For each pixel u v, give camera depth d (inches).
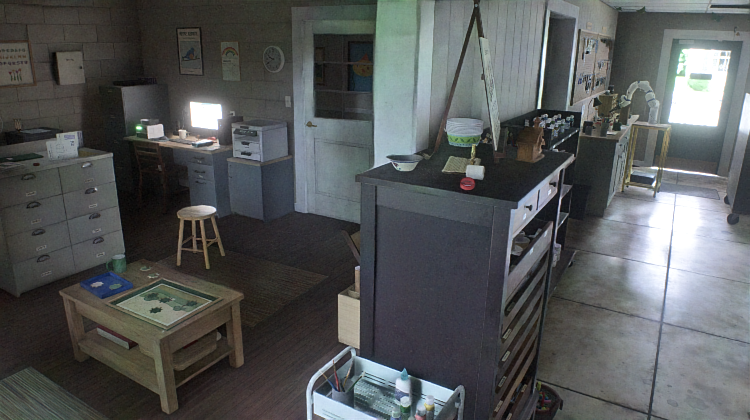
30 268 148.80
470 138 87.21
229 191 221.63
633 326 138.72
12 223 142.37
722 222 224.58
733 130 298.66
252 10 215.57
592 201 229.02
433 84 100.76
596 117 265.53
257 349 126.10
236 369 118.07
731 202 225.27
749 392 110.95
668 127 252.29
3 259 146.24
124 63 251.84
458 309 66.35
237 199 218.60
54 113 226.61
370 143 202.04
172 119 259.37
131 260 175.38
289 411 104.84
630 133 260.45
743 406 106.45
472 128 86.48
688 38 299.62
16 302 144.84
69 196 155.74
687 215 233.49
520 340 79.08
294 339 130.78
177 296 112.41
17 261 145.21
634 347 128.81
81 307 113.60
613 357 124.59
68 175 154.37
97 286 115.67
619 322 140.77
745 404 107.06
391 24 92.77
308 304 148.53
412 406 68.95
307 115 214.50
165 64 252.01
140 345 113.27
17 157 155.01
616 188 255.70
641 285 163.11
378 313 73.38
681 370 119.26
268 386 112.46
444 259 65.57
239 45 223.85
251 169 209.85
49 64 220.89
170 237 196.79
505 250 60.61
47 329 131.72
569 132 155.00
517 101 152.94
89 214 162.44
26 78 213.27
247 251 185.15
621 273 171.79
